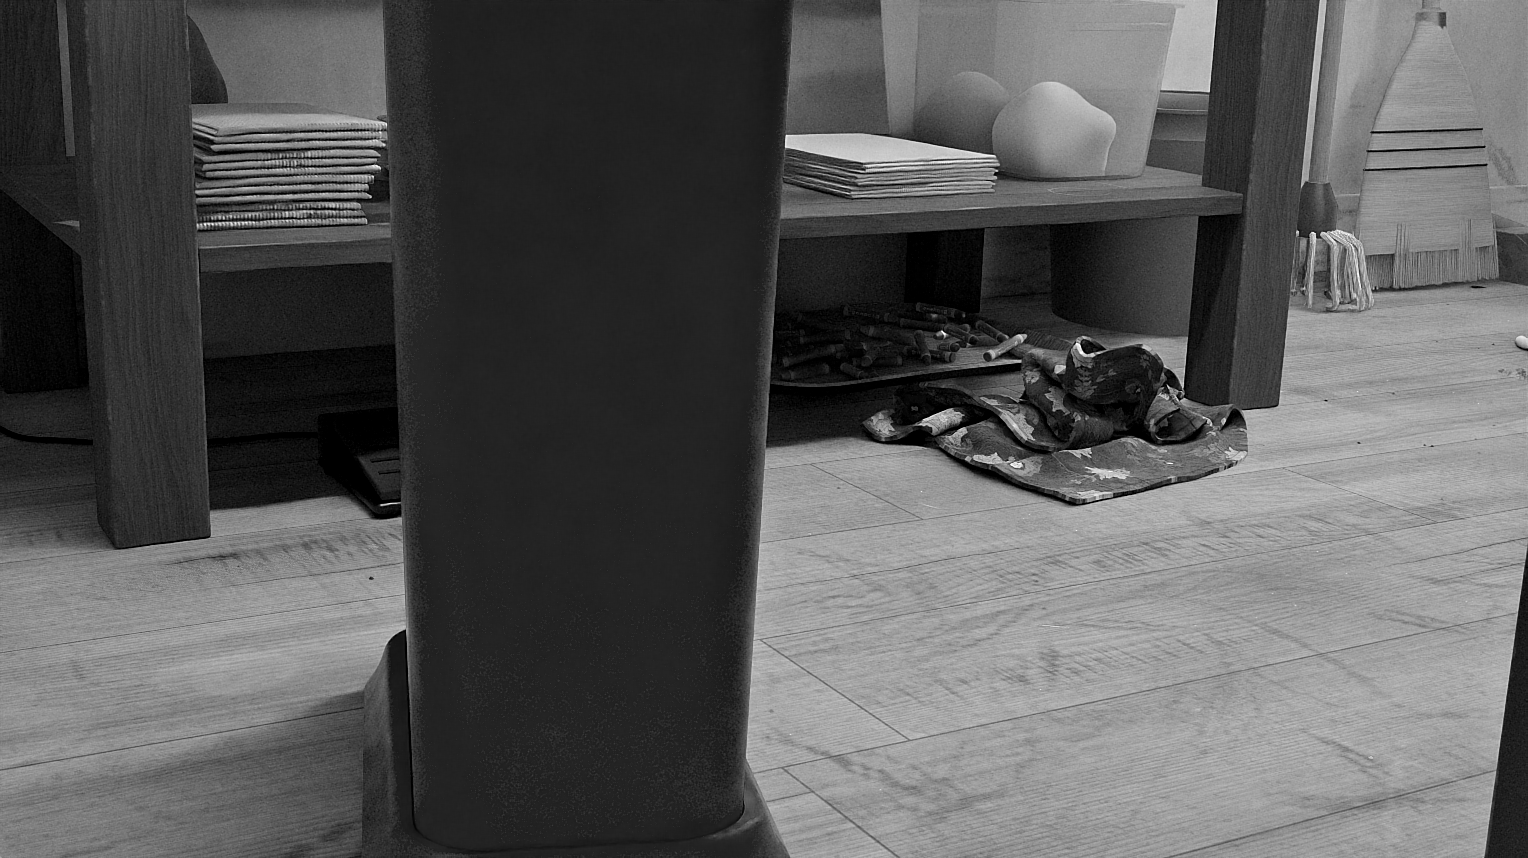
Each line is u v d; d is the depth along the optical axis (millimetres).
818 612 1312
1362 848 991
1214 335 1919
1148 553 1462
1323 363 2157
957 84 2044
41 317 1836
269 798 1009
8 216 1800
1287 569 1434
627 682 867
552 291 808
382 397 1870
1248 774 1075
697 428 838
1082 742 1112
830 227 1639
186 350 1387
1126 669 1226
